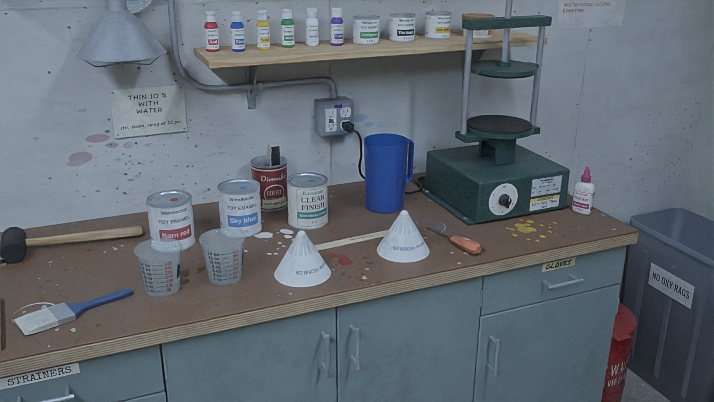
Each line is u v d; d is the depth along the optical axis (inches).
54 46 67.30
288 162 81.42
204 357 58.08
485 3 84.43
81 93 69.76
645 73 98.57
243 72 75.56
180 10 70.75
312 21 72.72
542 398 77.13
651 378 105.68
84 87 69.68
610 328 77.57
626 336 91.80
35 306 57.54
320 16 76.80
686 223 107.41
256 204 70.17
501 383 73.63
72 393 54.47
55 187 71.94
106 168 73.33
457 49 75.91
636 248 103.82
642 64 97.76
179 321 55.55
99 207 74.47
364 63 80.86
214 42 69.62
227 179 79.14
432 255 66.90
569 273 71.90
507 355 72.50
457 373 70.51
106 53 61.67
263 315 58.01
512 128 75.24
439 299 66.11
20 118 68.34
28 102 68.12
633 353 108.44
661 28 96.84
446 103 87.19
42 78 67.87
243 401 61.22
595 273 73.46
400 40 76.46
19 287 60.48
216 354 58.44
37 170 70.66
